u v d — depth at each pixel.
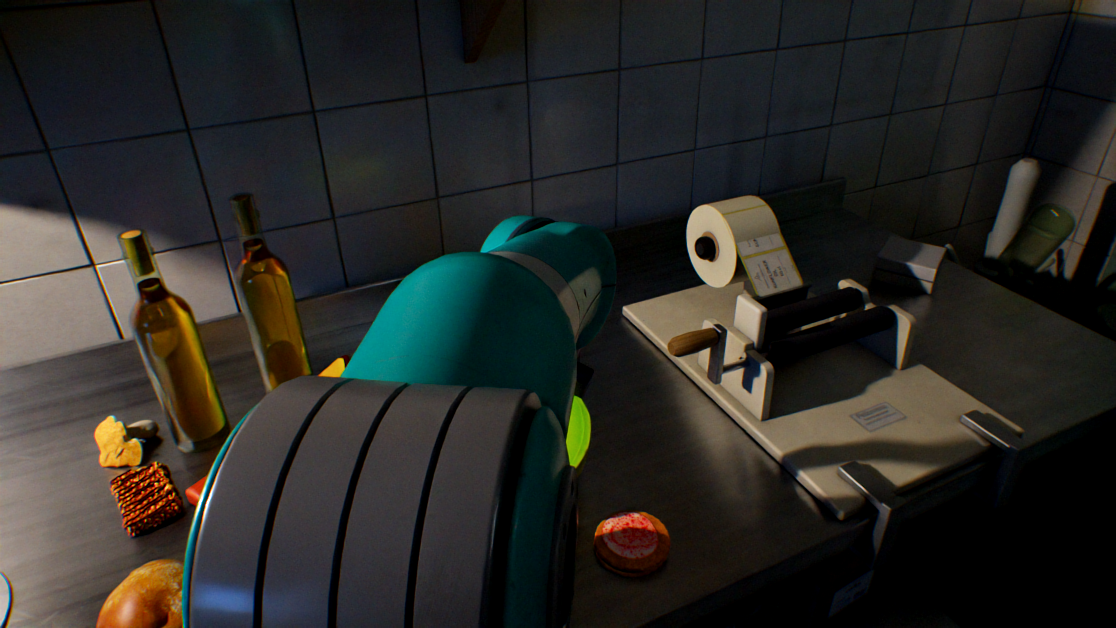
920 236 1.626
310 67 0.916
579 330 0.327
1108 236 1.527
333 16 0.899
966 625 1.581
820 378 0.916
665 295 1.102
